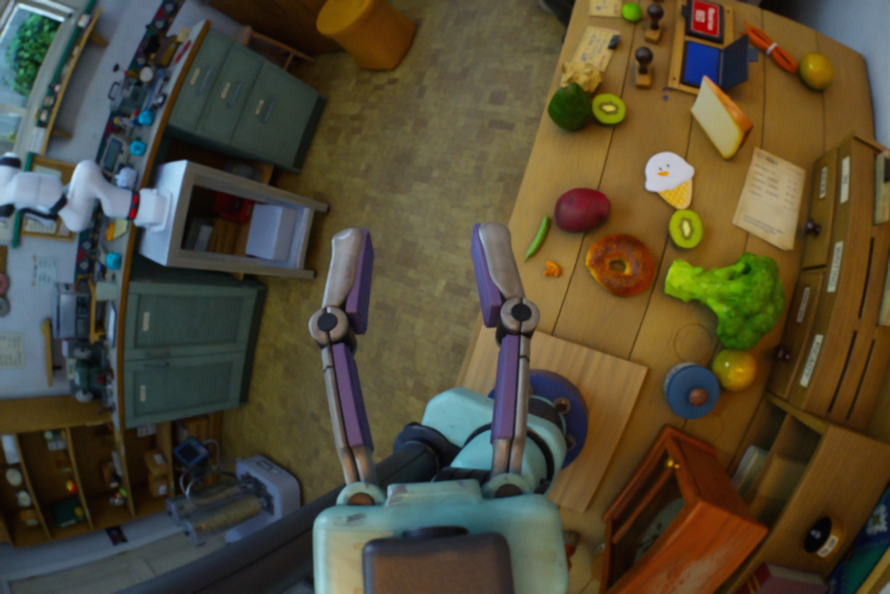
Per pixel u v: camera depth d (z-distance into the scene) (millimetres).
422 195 1541
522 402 89
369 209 1652
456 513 65
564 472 528
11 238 816
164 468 1694
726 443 440
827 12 413
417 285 1527
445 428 416
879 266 257
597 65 547
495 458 84
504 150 1401
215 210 1942
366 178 1672
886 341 246
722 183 465
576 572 513
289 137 1690
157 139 1073
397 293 1565
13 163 496
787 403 341
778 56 392
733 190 457
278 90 1512
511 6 1414
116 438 1415
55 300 950
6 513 639
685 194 483
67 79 778
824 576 183
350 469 80
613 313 531
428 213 1524
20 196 527
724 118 390
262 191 1357
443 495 69
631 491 457
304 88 1642
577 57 562
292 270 1608
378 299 1604
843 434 215
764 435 407
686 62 479
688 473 326
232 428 2070
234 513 1387
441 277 1484
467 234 1448
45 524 807
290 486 1705
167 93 1063
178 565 1427
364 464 81
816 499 218
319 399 1730
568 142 569
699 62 462
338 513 64
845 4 318
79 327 1085
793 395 332
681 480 323
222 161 1867
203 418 2013
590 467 512
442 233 1493
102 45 930
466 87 1485
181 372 1500
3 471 650
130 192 947
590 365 525
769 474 318
